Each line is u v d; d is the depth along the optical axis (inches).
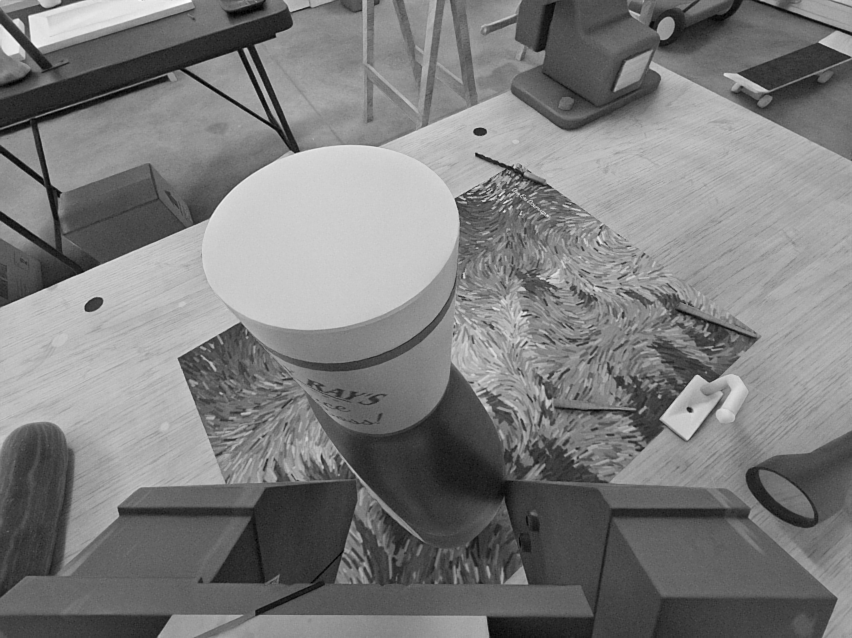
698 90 18.11
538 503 4.05
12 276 54.92
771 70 70.49
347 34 98.32
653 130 16.78
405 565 8.98
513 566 8.84
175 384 11.85
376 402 2.72
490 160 16.18
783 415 10.21
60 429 10.71
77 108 87.57
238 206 2.17
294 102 83.05
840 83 73.80
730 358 11.11
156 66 37.15
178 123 81.65
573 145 16.61
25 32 40.38
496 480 5.07
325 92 84.36
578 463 9.90
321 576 3.98
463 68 57.11
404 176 2.28
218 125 80.27
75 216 52.96
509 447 10.22
